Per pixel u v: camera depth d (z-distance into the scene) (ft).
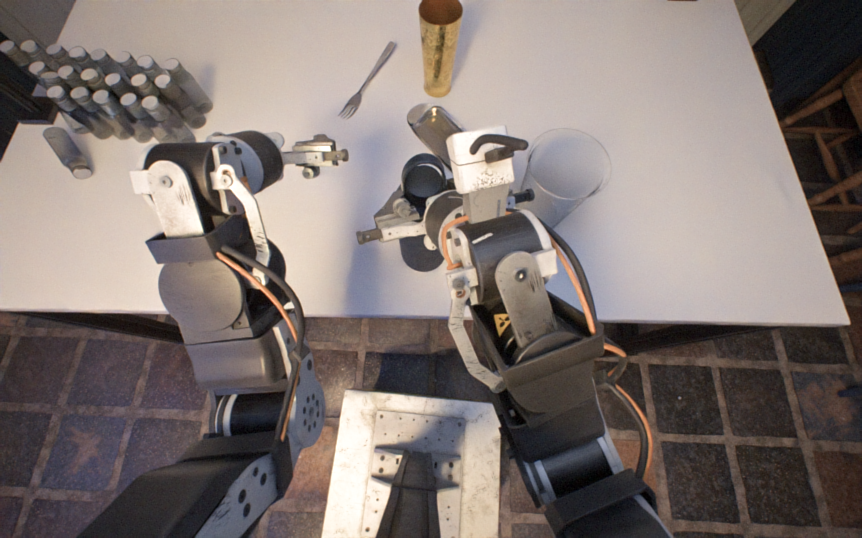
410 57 2.462
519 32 2.544
